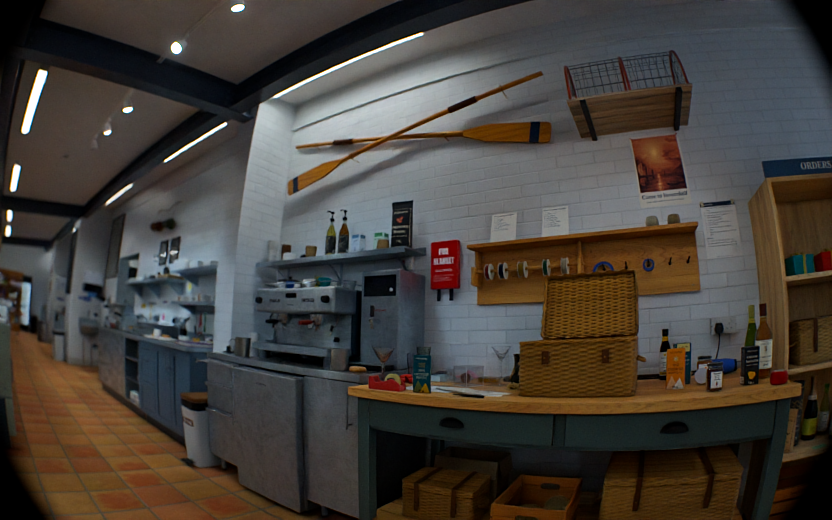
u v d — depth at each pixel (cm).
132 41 203.0
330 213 302.2
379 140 278.0
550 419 126.4
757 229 145.9
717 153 169.7
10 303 394.2
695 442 98.0
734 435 90.8
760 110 155.4
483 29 248.0
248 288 295.3
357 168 296.6
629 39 203.2
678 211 179.0
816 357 103.1
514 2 185.1
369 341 225.2
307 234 311.3
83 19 159.7
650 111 175.7
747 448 133.8
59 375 410.6
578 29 223.3
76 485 140.9
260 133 314.5
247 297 293.5
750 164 158.2
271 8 208.5
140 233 518.4
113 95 264.7
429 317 244.0
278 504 198.1
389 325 220.4
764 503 76.0
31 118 239.6
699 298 166.4
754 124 157.6
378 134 292.4
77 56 174.6
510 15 230.0
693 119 178.8
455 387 173.8
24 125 243.8
